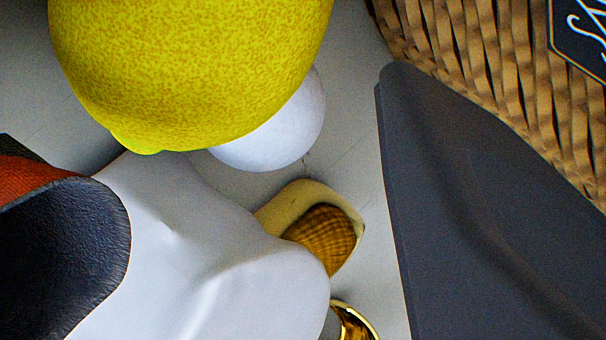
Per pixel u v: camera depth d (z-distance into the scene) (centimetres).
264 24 35.6
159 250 42.4
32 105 41.8
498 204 10.5
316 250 52.4
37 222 33.0
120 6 35.1
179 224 42.8
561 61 42.3
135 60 35.8
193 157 49.1
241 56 35.8
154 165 44.8
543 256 10.3
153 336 41.6
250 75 36.4
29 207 32.8
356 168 57.6
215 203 44.2
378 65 54.3
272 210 53.1
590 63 40.5
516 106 47.0
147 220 42.8
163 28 35.2
